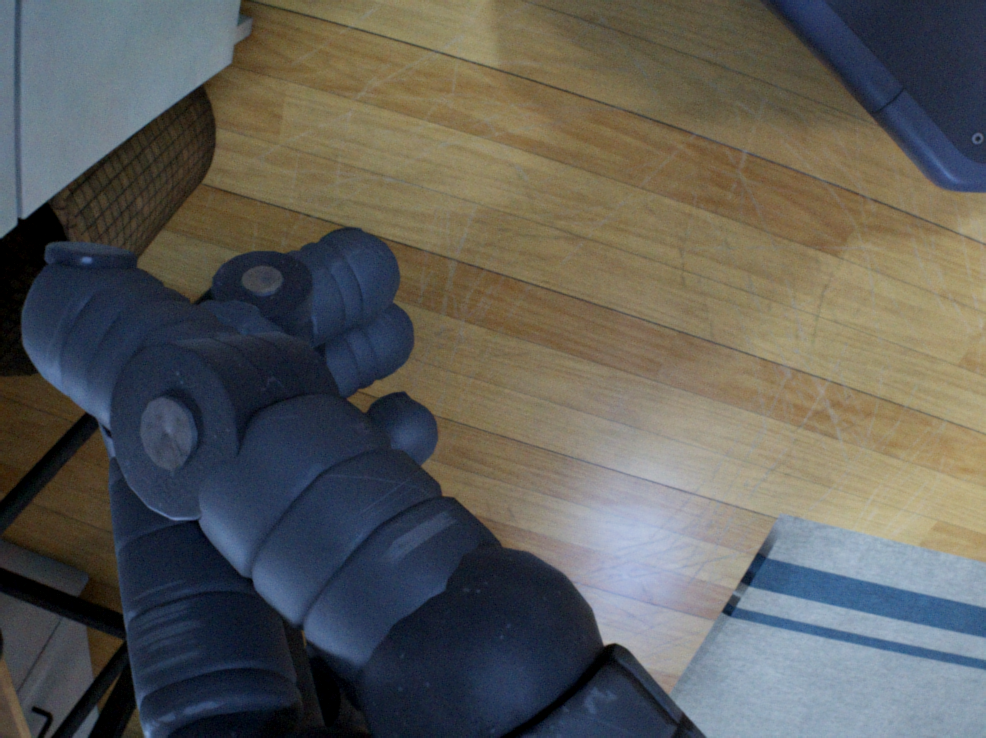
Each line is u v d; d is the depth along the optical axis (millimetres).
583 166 776
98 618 1057
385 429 157
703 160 756
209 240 874
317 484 75
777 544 997
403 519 75
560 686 69
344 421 82
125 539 92
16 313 700
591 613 77
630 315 857
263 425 77
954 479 914
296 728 83
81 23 431
